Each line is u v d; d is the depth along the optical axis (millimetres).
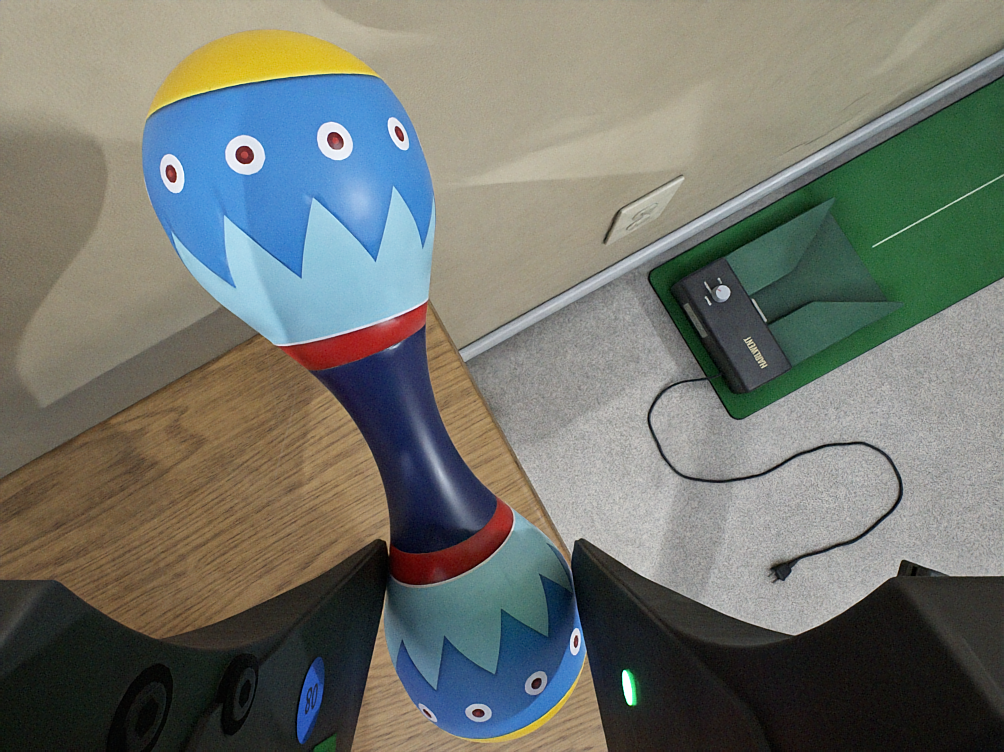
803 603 974
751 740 57
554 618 134
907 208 1008
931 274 996
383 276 105
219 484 294
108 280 257
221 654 61
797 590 976
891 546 971
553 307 972
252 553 290
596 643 122
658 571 995
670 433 1012
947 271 994
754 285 974
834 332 959
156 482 297
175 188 92
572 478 1017
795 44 426
